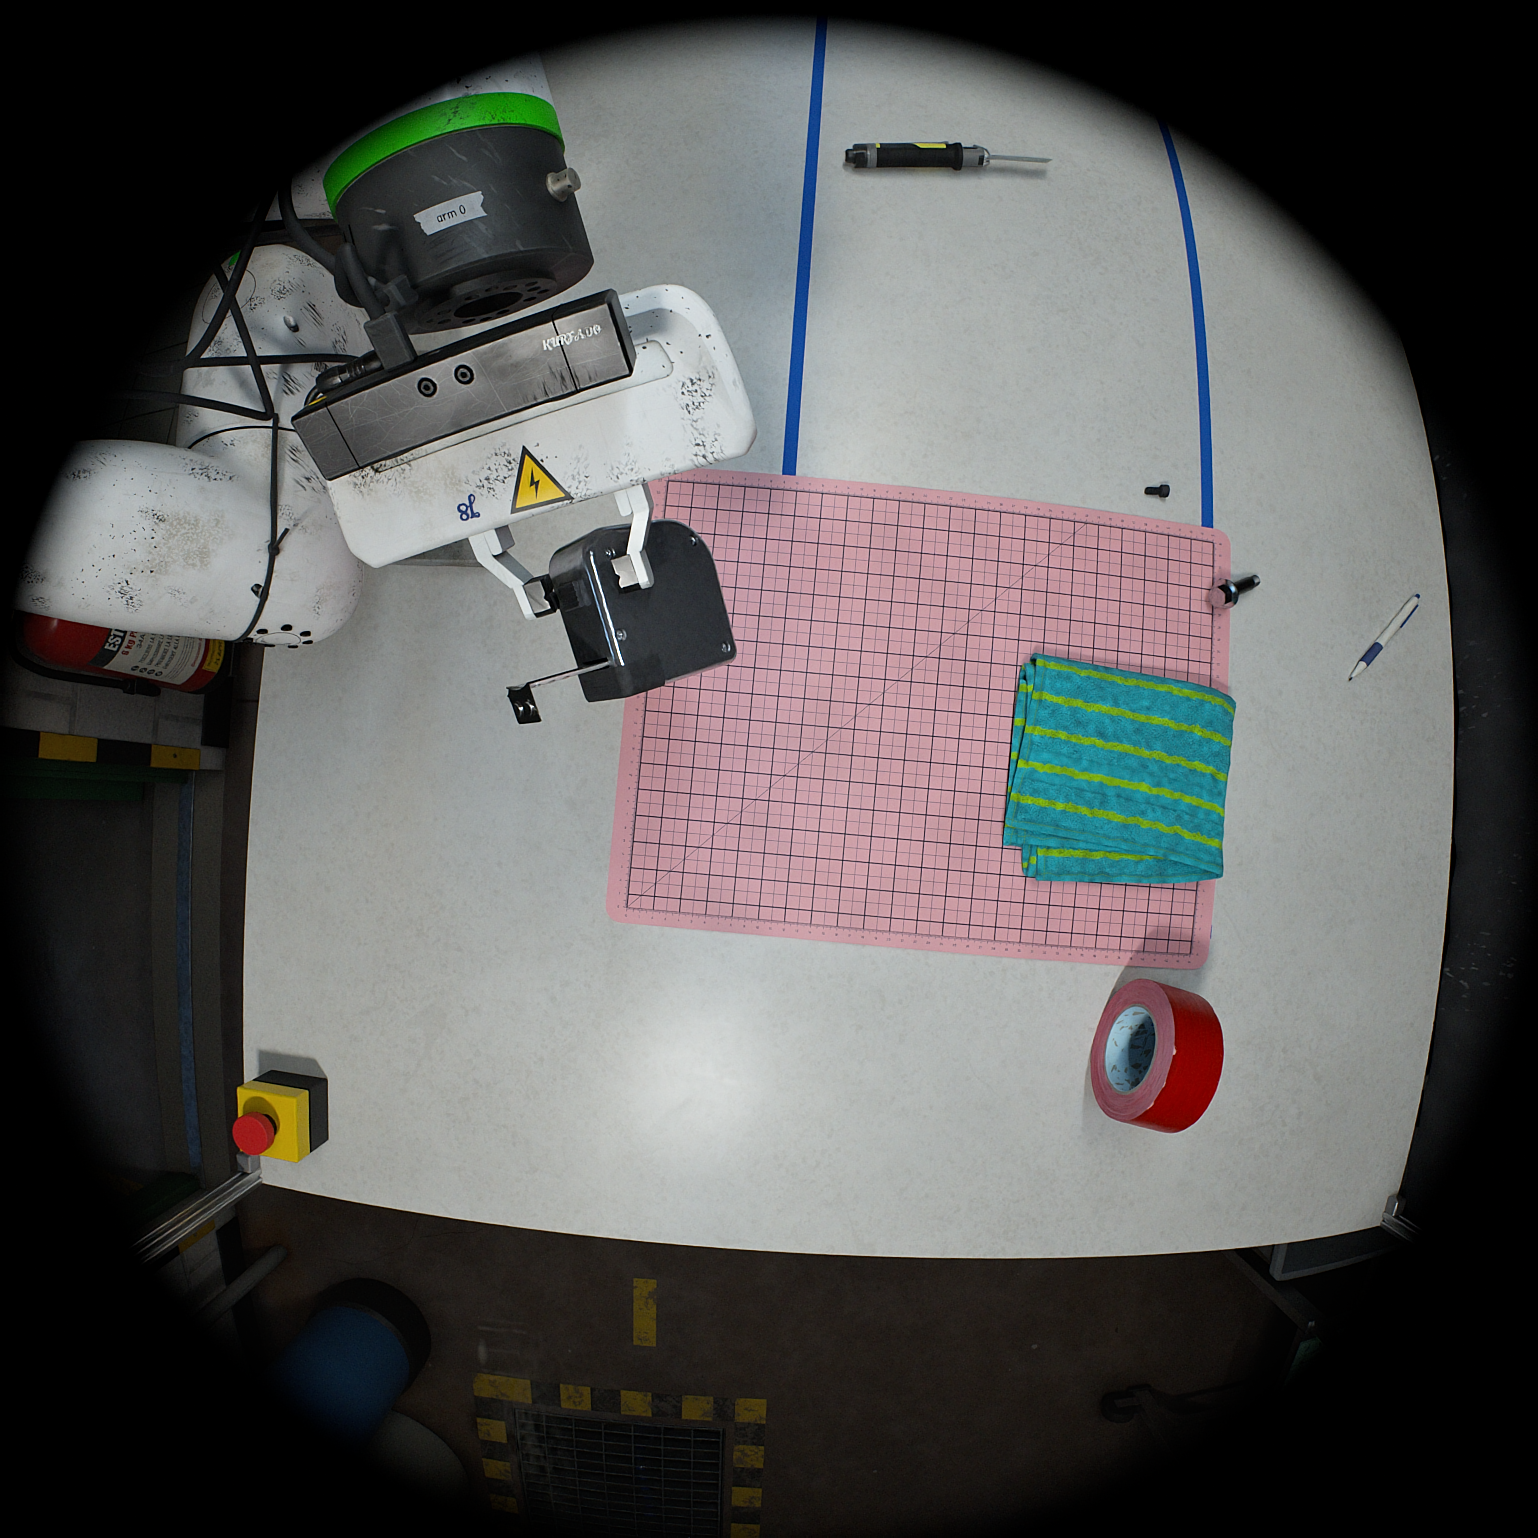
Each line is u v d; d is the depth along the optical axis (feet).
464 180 0.701
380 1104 2.126
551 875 2.140
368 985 2.134
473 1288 4.525
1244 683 2.149
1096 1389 4.500
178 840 4.578
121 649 3.113
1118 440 2.165
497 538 1.024
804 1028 2.130
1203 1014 1.796
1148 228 2.182
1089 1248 2.113
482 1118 2.125
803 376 2.170
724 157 2.189
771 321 2.174
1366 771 2.142
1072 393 2.168
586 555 1.068
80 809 4.597
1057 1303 4.517
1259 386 2.169
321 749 2.149
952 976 2.132
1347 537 2.158
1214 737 2.030
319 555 1.417
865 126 2.191
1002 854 2.129
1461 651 2.111
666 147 2.190
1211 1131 2.120
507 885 2.140
